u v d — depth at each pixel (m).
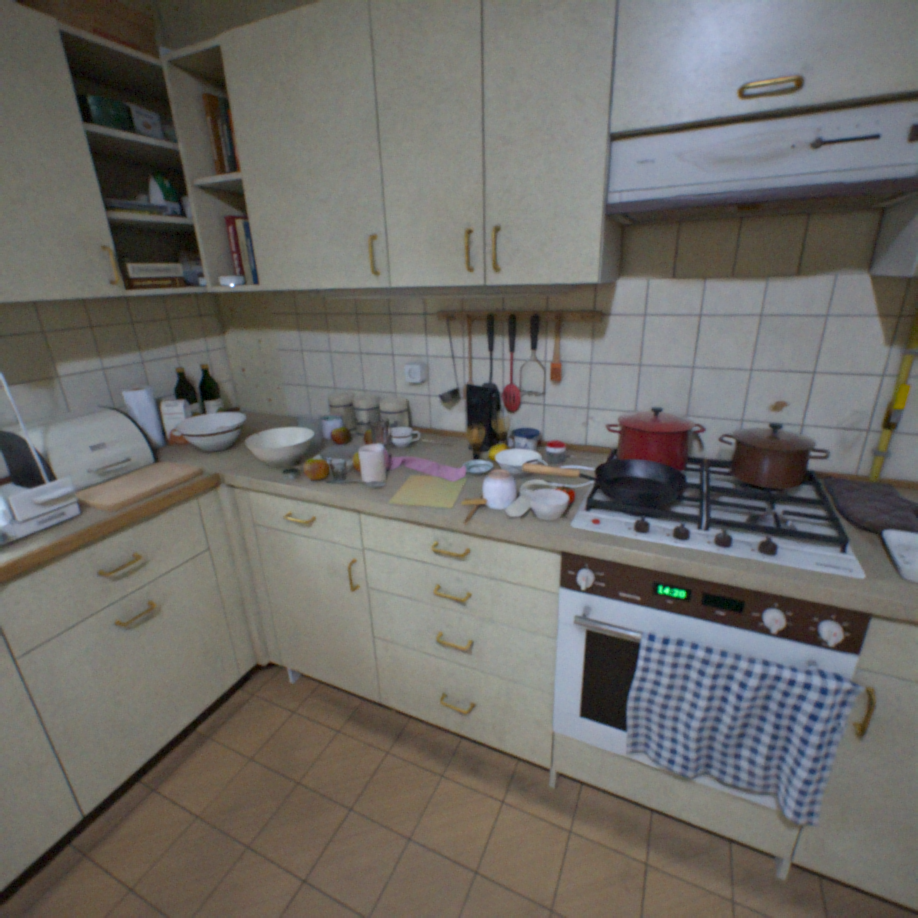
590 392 1.623
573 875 1.293
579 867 1.310
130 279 1.607
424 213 1.330
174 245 1.994
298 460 1.641
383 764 1.604
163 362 2.012
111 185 1.759
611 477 1.335
